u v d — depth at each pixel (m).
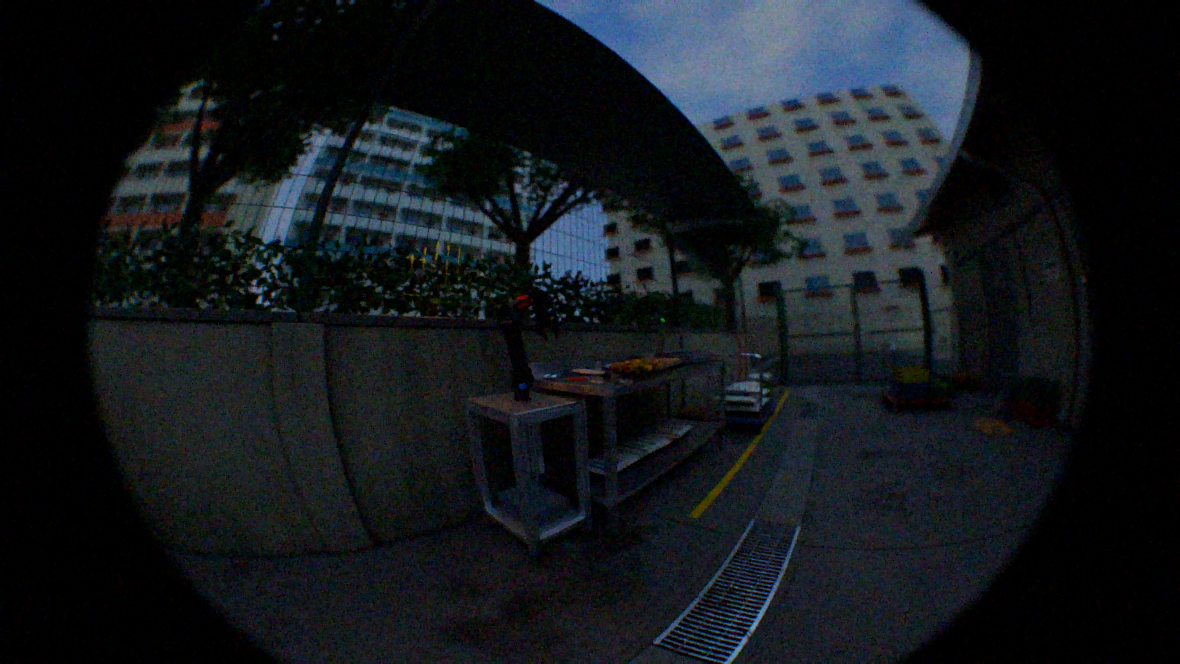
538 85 1.020
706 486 1.494
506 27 0.581
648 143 1.559
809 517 0.920
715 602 0.544
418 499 0.998
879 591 0.264
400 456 0.993
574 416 1.141
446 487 1.111
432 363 1.169
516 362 1.147
